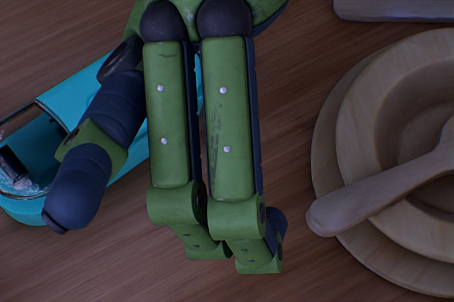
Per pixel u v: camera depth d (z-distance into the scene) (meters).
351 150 0.472
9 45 0.545
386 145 0.485
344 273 0.487
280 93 0.525
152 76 0.336
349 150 0.472
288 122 0.519
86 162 0.316
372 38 0.534
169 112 0.334
